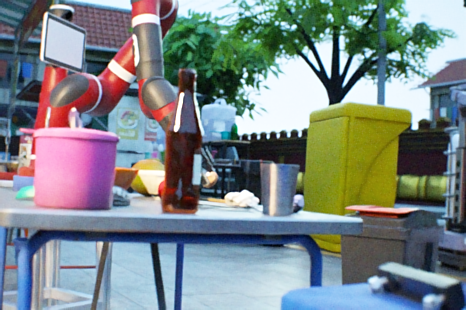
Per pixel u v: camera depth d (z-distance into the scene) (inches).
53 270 85.02
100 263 60.47
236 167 217.44
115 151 36.27
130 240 36.33
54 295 84.36
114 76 82.63
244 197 47.70
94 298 62.90
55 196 33.97
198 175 36.65
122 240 36.14
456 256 163.82
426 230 81.27
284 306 27.90
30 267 33.84
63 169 33.94
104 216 32.74
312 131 225.46
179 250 68.05
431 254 85.94
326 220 38.46
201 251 186.35
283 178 39.86
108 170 35.46
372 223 79.55
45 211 31.55
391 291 29.31
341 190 198.72
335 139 204.62
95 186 34.63
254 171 219.39
